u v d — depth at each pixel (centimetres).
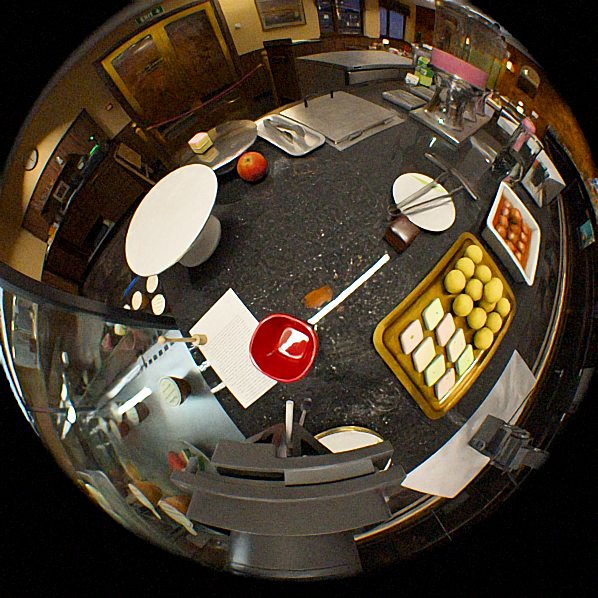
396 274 29.7
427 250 30.1
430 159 36.6
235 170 43.3
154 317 30.6
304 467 5.1
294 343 27.9
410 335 24.5
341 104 46.9
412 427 20.6
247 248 35.1
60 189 91.3
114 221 173.4
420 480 18.8
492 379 19.4
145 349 54.5
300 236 34.4
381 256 31.0
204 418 31.0
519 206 24.9
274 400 25.9
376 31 154.9
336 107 46.3
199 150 37.4
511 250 23.4
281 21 109.5
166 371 35.5
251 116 210.3
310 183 38.1
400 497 54.7
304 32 140.5
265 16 93.2
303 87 118.5
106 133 110.9
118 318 21.3
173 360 36.3
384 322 26.0
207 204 25.5
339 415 23.7
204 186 27.0
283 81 178.2
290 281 31.9
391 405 22.9
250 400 26.2
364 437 19.8
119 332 56.1
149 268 23.7
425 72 47.5
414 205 29.4
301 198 37.1
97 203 136.1
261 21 99.8
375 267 30.6
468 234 27.8
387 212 30.5
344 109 45.5
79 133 72.9
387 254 31.0
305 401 22.7
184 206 26.4
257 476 5.1
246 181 41.2
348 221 34.0
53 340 73.7
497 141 38.2
